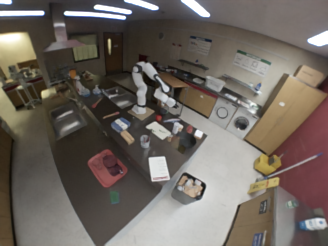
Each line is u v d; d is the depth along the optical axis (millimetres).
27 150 1683
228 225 1312
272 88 2211
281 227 617
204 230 1270
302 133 1519
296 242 504
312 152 1110
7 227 679
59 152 969
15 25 1641
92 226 589
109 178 895
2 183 947
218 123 3248
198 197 1164
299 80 1417
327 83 1202
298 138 1583
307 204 800
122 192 829
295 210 716
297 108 1612
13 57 3399
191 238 1186
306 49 1319
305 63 1461
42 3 1195
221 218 1402
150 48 4246
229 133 3059
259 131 2436
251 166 2227
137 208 753
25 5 1093
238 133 2913
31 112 2576
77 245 909
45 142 1946
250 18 1321
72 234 986
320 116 1192
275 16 924
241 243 854
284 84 1645
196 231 1261
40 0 1074
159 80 1194
